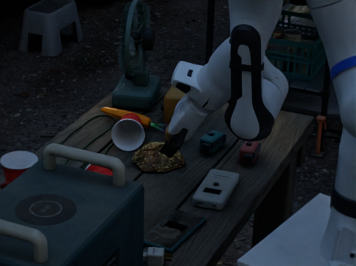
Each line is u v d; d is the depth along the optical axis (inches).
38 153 89.33
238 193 83.55
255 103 73.94
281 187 97.64
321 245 72.94
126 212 64.06
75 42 208.62
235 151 91.02
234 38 72.03
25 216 61.49
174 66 197.81
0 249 57.85
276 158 89.93
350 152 68.52
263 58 72.95
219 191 81.63
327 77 157.40
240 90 73.81
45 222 60.91
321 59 168.08
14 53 201.95
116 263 64.08
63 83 187.26
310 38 176.00
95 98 181.31
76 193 64.56
